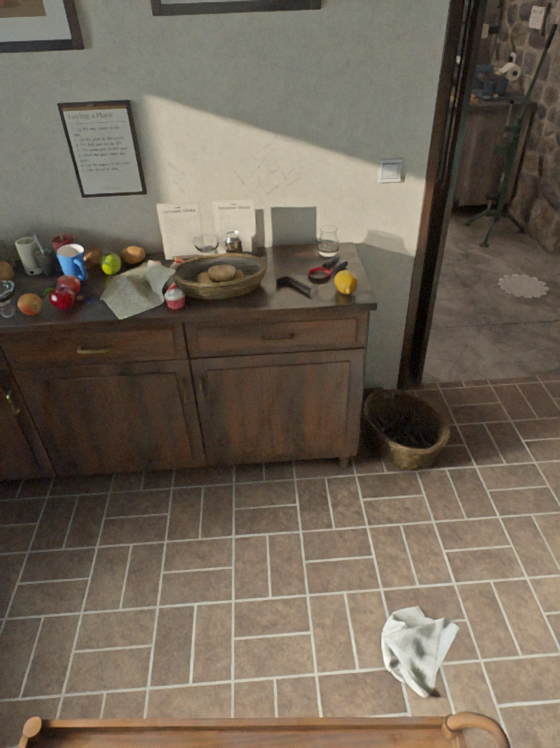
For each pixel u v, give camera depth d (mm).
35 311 1763
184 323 1797
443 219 2225
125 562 2040
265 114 1857
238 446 2174
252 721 909
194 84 1785
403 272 2280
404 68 1797
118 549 2085
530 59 4008
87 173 1926
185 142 1896
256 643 1789
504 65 4433
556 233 3837
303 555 2042
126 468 2217
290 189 2026
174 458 2192
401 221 2136
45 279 1978
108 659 1762
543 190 3944
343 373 1972
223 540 2104
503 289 3536
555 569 1967
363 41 1740
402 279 2301
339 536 2103
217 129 1876
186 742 907
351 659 1741
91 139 1856
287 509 2211
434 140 1940
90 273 2005
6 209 2001
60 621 1867
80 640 1814
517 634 1788
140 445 2133
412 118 1897
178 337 1830
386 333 2473
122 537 2128
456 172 2106
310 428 2137
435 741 898
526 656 1733
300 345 1885
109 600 1923
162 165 1940
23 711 1649
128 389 1951
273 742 903
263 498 2258
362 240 2175
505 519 2142
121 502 2263
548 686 1662
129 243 2117
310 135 1910
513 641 1771
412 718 906
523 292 3497
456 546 2054
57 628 1848
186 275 1910
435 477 2320
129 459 2178
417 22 1717
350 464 2392
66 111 1796
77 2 1626
